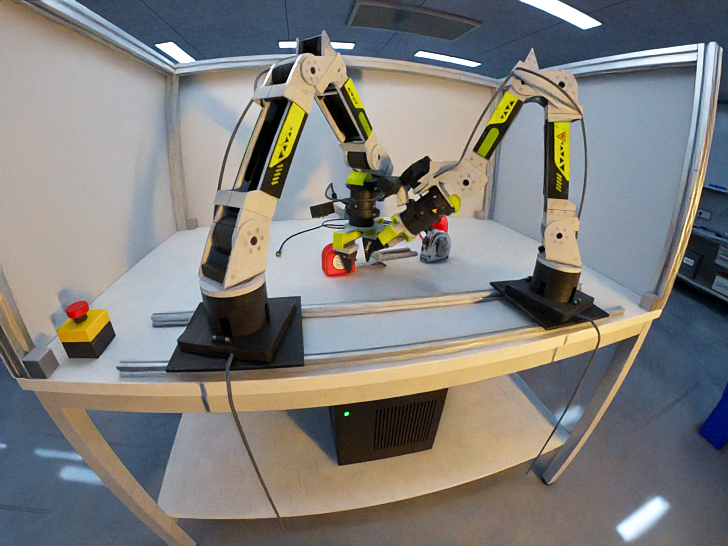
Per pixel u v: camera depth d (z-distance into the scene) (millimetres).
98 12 1320
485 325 504
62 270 416
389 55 3441
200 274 378
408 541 747
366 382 404
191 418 891
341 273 684
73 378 308
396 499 696
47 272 374
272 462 783
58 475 709
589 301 501
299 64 352
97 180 522
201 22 2004
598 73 619
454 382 460
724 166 2064
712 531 516
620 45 1782
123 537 605
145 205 776
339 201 688
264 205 379
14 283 294
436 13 2035
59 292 405
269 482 719
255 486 701
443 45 2888
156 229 859
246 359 363
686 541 527
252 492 682
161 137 845
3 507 506
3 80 221
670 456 860
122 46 478
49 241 379
